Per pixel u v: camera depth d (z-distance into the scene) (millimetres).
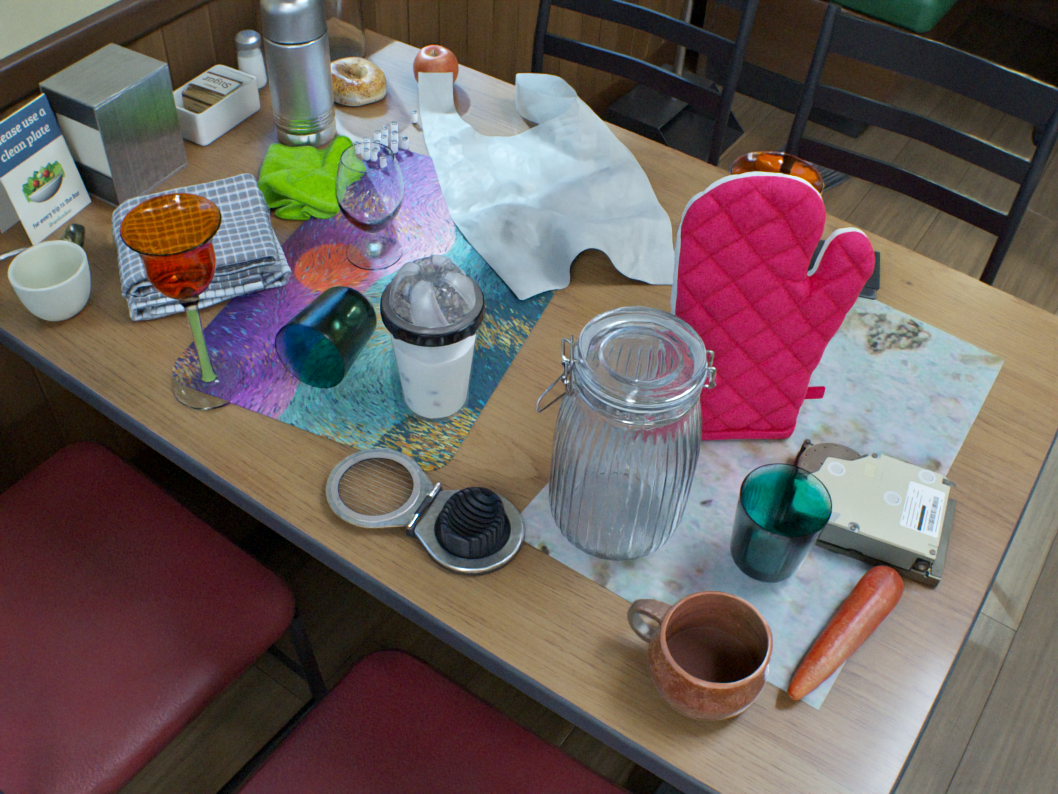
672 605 921
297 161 1320
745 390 998
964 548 978
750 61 2824
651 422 806
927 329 1182
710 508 995
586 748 1601
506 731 1110
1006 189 2680
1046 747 1626
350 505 977
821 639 873
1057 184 2715
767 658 809
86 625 1157
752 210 842
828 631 876
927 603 934
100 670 1121
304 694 1635
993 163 1509
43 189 1194
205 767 1542
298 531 956
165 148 1273
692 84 1727
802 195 839
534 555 951
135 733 1081
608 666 879
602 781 1079
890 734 846
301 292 1167
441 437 1036
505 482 1005
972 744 1627
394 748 1084
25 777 1034
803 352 965
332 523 962
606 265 1225
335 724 1102
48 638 1142
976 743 1629
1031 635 1769
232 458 1006
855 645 872
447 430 1042
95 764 1054
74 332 1110
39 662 1121
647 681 871
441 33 1982
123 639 1149
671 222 1287
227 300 1155
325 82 1303
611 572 942
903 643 905
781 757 829
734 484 1016
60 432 1622
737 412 1021
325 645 1696
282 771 1064
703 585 937
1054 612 1803
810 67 1569
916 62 1502
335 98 1423
